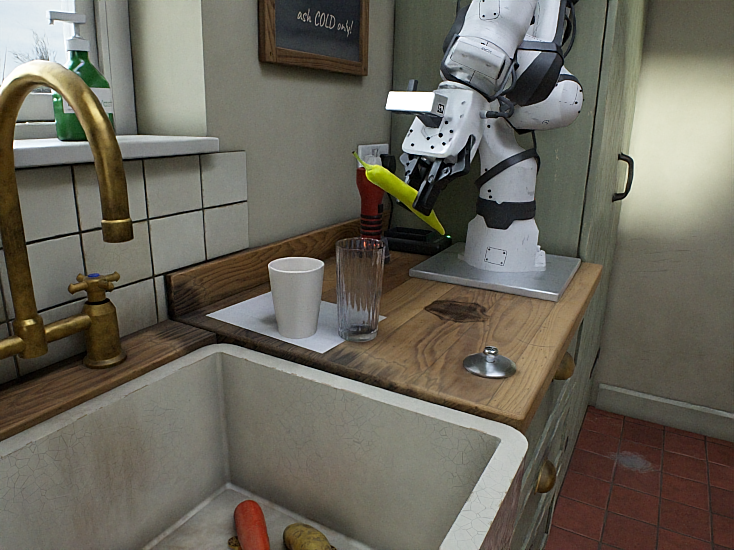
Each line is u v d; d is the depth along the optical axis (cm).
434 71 128.6
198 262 86.6
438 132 69.9
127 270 74.8
